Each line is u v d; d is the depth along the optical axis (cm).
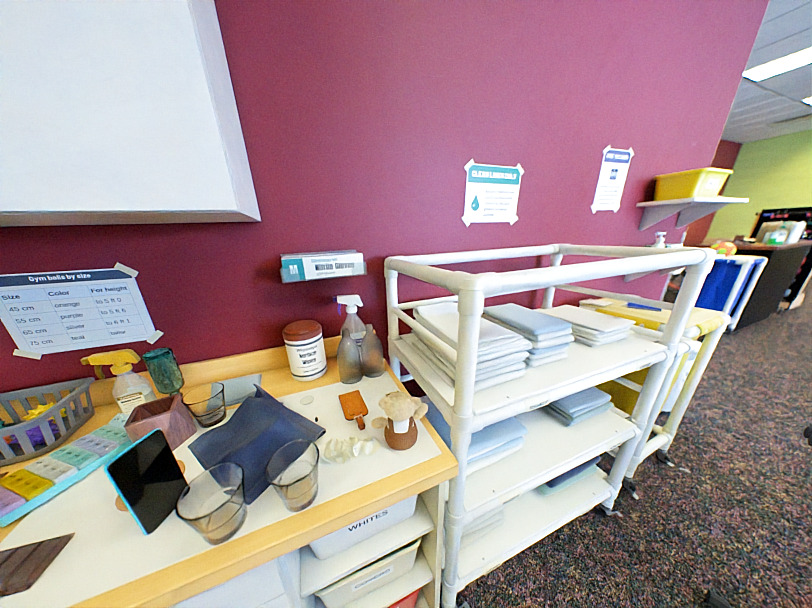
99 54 33.9
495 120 91.6
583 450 84.0
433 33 75.4
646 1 100.1
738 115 445.0
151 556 35.9
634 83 110.9
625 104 112.7
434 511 61.6
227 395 72.2
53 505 43.6
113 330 68.4
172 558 35.6
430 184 89.8
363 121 75.6
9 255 57.1
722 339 278.6
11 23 30.7
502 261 114.1
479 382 63.3
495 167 97.4
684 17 110.0
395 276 87.2
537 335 69.9
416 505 67.3
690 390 122.8
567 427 93.9
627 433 92.4
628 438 92.0
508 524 93.4
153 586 33.0
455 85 82.4
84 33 33.0
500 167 98.3
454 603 81.7
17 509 41.0
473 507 68.5
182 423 55.0
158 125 38.1
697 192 121.2
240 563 35.7
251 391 72.2
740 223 634.3
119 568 34.7
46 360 65.2
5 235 56.0
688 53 117.6
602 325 83.7
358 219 84.0
